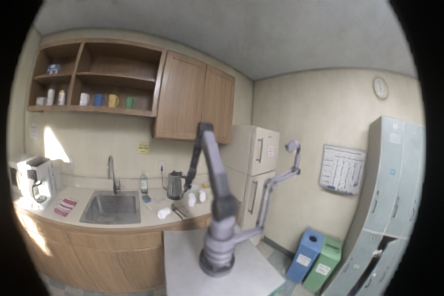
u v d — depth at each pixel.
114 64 0.813
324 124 1.093
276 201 1.618
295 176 1.410
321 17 0.439
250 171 1.198
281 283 0.351
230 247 0.455
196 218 0.889
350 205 0.701
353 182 0.713
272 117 1.761
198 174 1.571
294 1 0.450
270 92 1.782
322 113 1.110
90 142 0.760
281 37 0.883
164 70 0.875
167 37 1.084
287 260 1.196
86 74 0.493
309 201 1.193
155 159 1.222
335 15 0.329
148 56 0.927
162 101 0.904
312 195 1.171
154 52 0.877
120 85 0.878
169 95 0.940
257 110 2.006
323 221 0.971
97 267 0.363
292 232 1.313
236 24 0.878
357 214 0.550
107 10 0.442
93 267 0.336
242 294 0.334
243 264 0.514
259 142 1.205
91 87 0.695
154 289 0.718
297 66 1.247
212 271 0.431
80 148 0.682
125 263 0.531
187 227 0.859
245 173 1.251
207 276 0.433
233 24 0.884
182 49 1.247
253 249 0.623
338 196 0.866
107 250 0.459
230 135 1.381
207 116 1.185
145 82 0.878
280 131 1.643
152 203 0.945
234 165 1.395
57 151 0.465
